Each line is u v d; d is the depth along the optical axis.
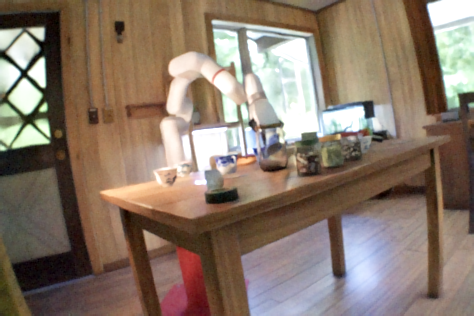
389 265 1.721
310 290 1.621
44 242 1.964
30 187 1.944
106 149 2.307
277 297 1.602
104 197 1.007
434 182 1.244
